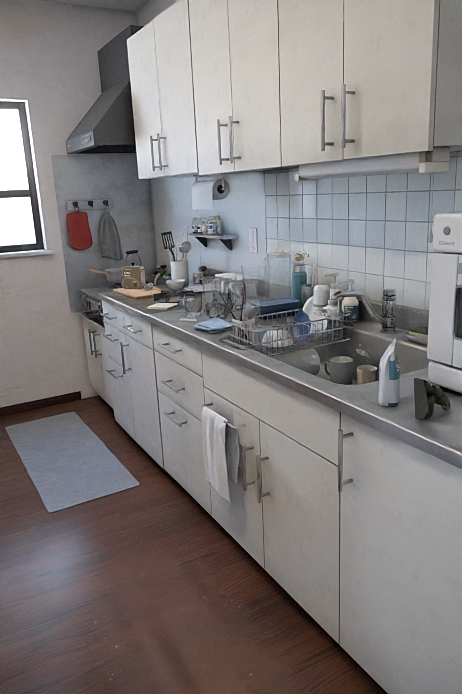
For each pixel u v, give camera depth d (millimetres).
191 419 2316
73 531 2395
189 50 2371
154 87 2738
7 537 2374
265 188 2671
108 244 3778
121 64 3178
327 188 2283
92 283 3840
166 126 2694
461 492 1135
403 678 1397
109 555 2223
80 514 2522
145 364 2692
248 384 1838
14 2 3273
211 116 2309
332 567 1590
